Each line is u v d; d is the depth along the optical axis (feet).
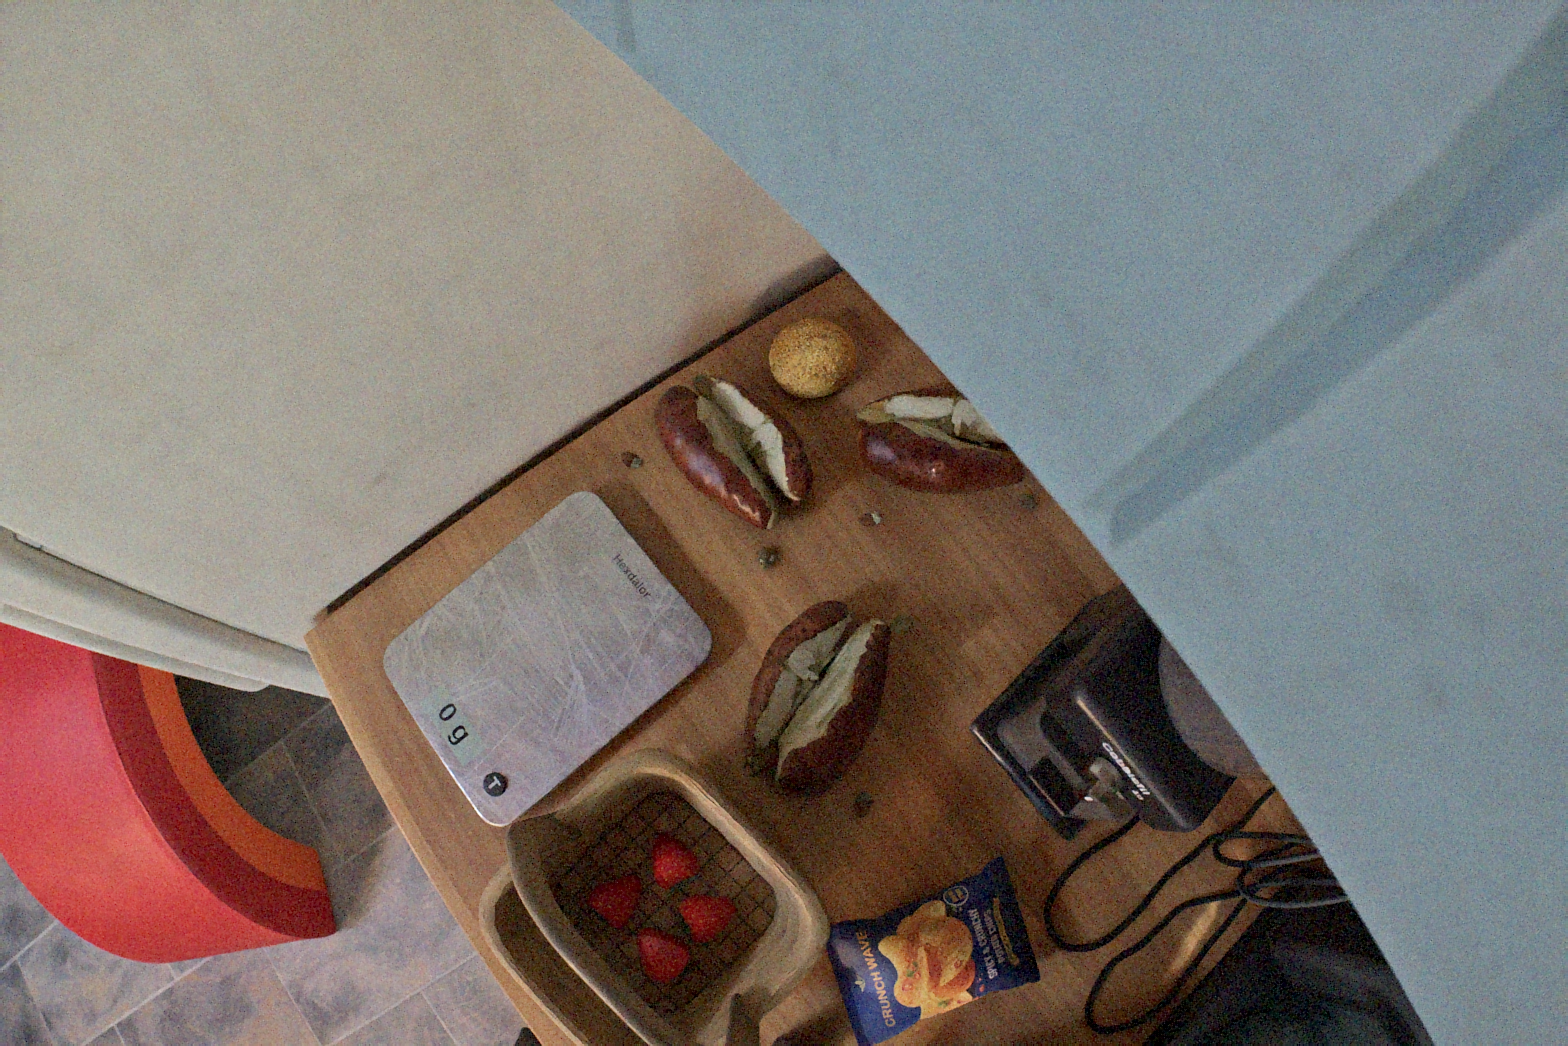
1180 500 0.280
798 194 0.396
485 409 1.641
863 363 2.050
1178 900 1.577
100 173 0.628
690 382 2.017
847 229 0.377
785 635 1.679
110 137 0.606
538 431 1.870
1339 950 1.160
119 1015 3.602
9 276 0.610
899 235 0.342
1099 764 1.239
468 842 1.605
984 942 1.427
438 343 1.361
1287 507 0.227
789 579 1.841
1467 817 0.197
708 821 1.617
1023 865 1.616
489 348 1.481
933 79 0.254
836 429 1.979
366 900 4.132
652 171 1.364
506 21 0.889
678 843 1.561
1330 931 1.236
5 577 0.902
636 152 1.293
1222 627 0.296
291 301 1.029
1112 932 1.543
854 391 2.019
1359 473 0.191
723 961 1.519
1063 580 1.854
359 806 4.339
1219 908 1.565
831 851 1.627
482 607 1.738
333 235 0.992
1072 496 0.348
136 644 1.323
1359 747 0.245
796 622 1.693
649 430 1.967
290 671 1.913
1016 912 1.504
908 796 1.671
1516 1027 0.190
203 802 3.195
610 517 1.821
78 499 0.948
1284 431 0.212
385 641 1.759
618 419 1.976
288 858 3.800
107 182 0.645
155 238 0.761
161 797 2.866
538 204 1.245
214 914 3.120
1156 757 1.169
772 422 1.836
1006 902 1.505
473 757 1.617
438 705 1.654
